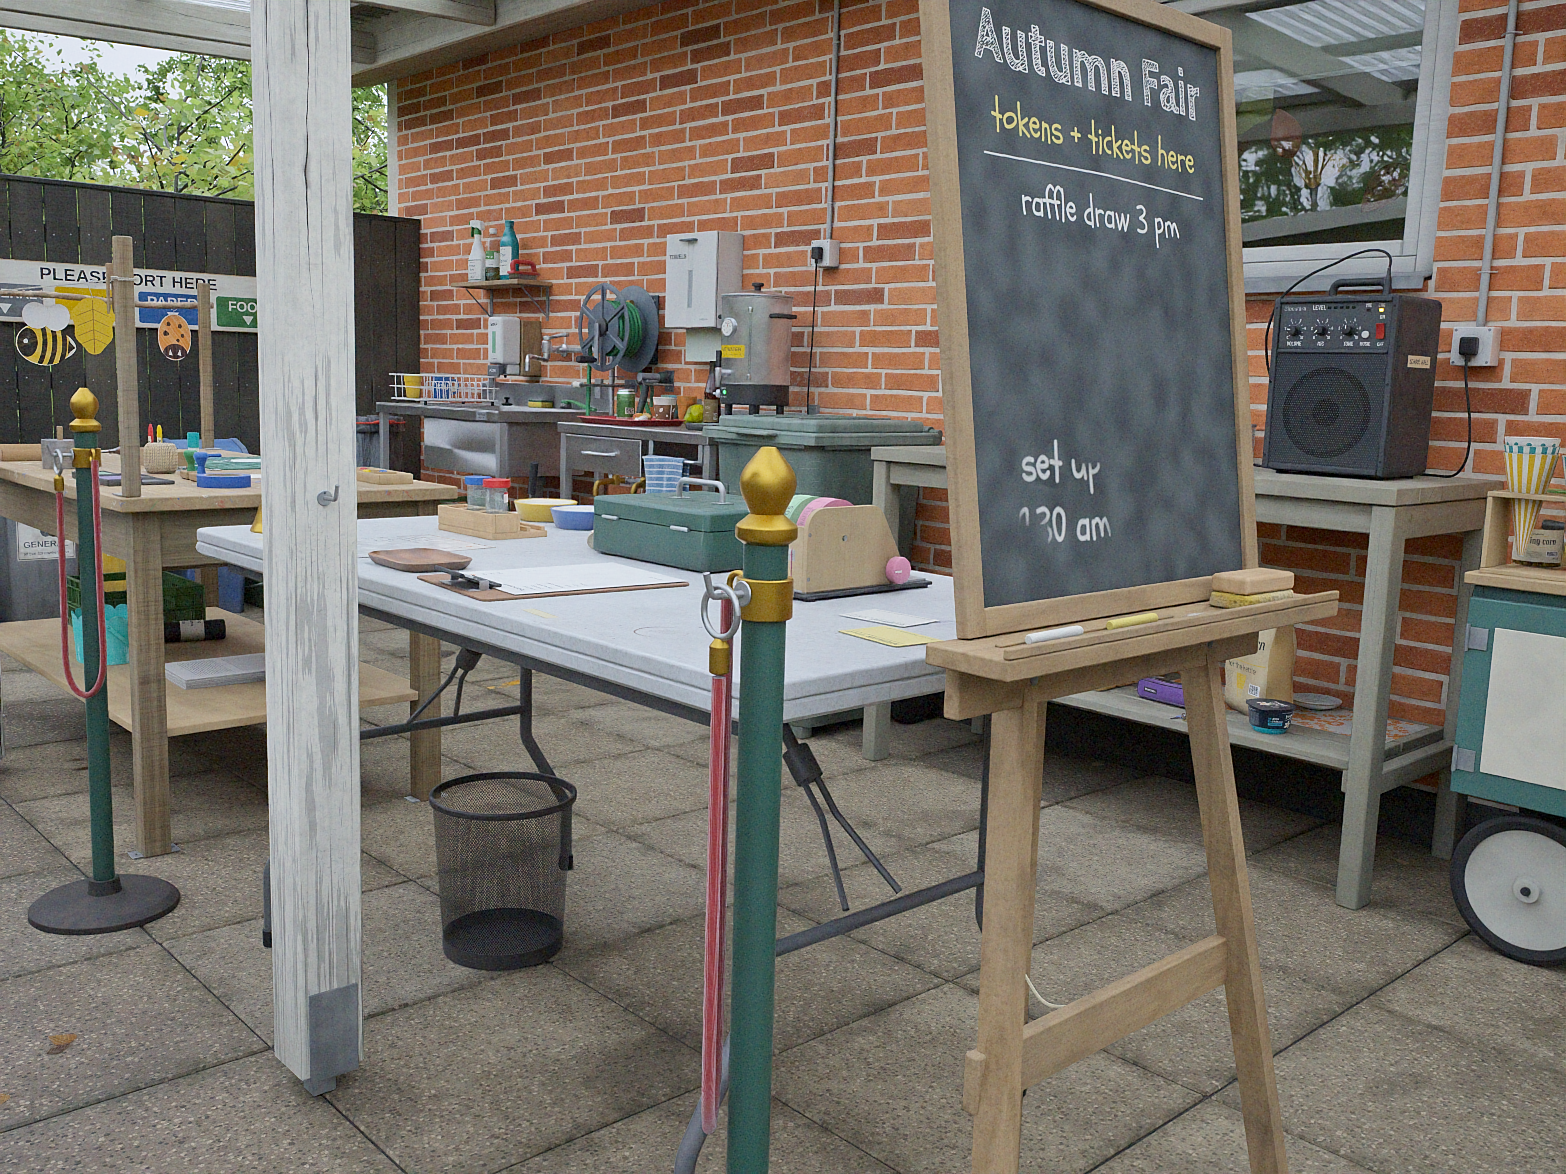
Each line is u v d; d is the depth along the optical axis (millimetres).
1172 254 1522
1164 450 1505
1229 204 1593
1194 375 1549
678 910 2673
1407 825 3220
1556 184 2891
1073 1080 2065
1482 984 2450
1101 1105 1996
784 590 1123
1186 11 3548
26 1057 2039
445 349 6372
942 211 1252
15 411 5407
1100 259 1428
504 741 3848
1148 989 1525
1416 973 2488
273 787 1899
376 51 5823
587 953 2464
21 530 5068
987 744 1868
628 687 1500
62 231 5440
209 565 2931
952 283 1258
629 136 5230
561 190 5584
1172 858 3057
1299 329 2955
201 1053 2066
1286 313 2977
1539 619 2439
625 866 2903
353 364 1823
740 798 1155
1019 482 1331
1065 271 1387
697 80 4910
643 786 3468
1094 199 1423
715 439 4069
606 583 1902
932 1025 2228
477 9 5049
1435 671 3151
